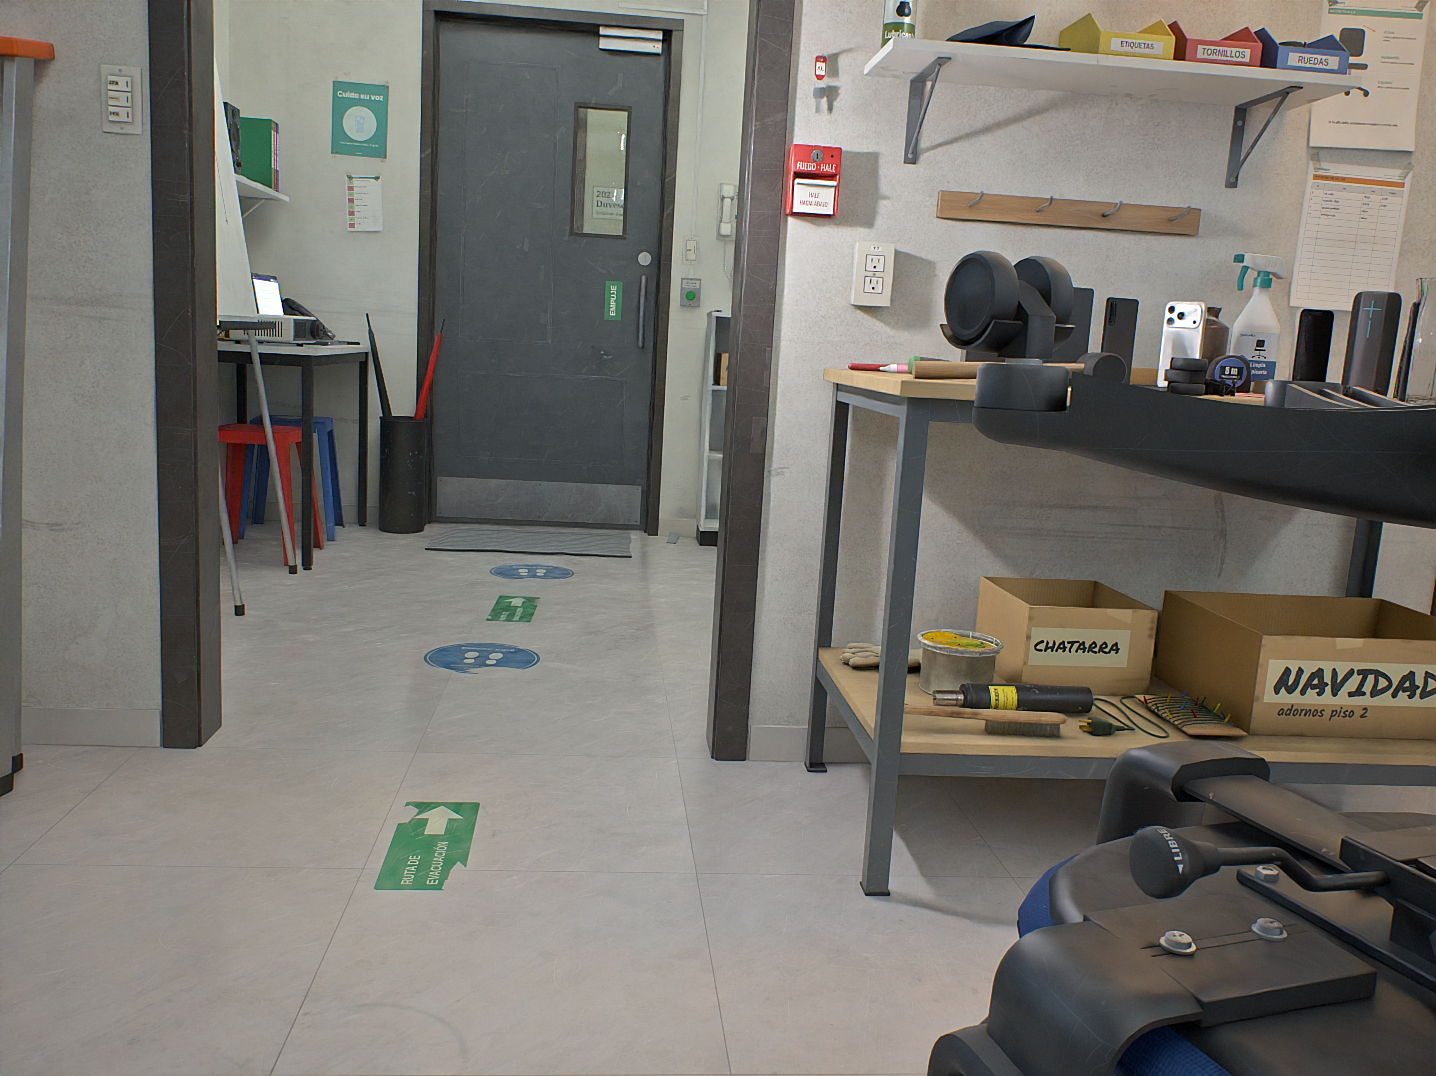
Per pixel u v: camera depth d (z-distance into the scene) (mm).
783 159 2194
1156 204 2285
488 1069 1350
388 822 2000
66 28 2061
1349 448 567
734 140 4799
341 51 4610
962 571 2375
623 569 4275
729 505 2304
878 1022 1490
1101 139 2254
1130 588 2413
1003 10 2198
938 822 2136
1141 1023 502
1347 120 2288
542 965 1578
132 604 2239
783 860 1942
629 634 3351
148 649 2256
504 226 4862
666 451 4988
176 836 1901
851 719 2002
